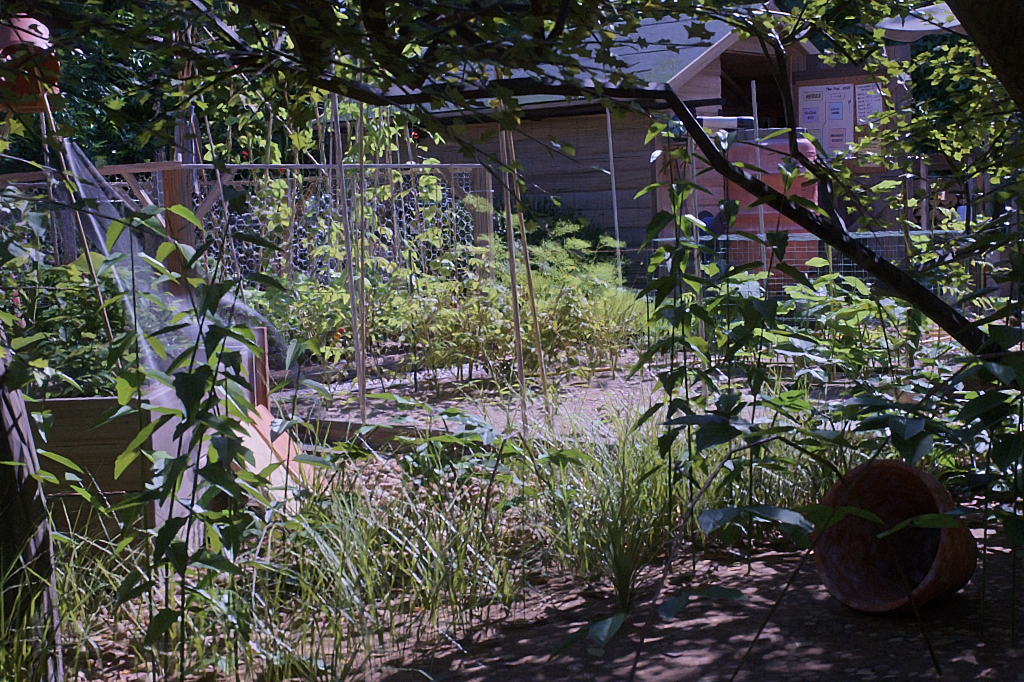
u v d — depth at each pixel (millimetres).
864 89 10892
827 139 11097
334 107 5319
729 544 3355
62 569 3057
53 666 2527
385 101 2751
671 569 3240
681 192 3267
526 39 2232
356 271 6024
